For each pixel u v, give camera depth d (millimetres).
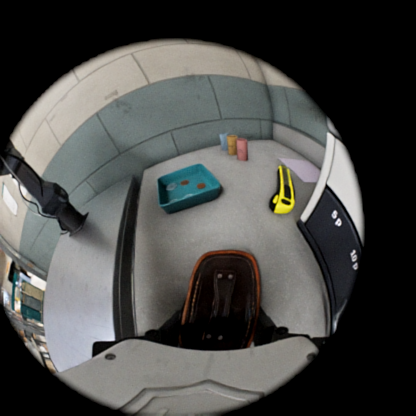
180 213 206
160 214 222
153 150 359
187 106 240
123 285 171
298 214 120
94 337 97
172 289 135
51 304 157
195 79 149
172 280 142
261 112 217
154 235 196
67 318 123
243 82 119
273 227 131
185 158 351
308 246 90
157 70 110
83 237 257
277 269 101
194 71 117
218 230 162
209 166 273
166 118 271
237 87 150
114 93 153
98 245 210
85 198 443
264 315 57
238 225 154
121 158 356
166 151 370
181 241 172
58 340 83
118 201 287
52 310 143
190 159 334
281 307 73
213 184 202
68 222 267
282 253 107
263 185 179
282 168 167
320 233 61
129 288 183
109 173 389
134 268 171
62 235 359
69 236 305
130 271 207
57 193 202
